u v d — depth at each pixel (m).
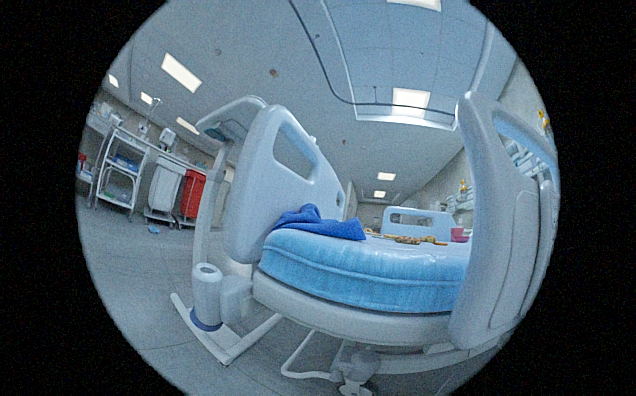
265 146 0.243
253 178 0.228
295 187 0.365
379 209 8.332
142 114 1.538
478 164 0.070
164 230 0.925
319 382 0.152
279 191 0.303
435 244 0.294
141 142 0.718
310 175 0.496
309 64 1.228
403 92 1.382
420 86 1.157
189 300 0.365
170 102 1.730
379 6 0.353
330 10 0.533
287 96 1.840
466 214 1.458
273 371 0.179
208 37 0.574
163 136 1.129
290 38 0.863
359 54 1.052
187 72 1.101
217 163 0.373
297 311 0.140
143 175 0.847
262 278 0.175
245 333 0.353
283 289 0.160
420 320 0.086
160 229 0.877
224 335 0.235
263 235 0.264
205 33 0.490
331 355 0.319
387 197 6.982
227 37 0.691
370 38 0.794
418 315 0.096
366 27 0.666
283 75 1.430
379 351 0.191
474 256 0.059
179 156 3.768
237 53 0.984
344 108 1.910
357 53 1.045
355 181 5.221
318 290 0.148
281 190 0.310
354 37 0.836
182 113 2.308
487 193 0.057
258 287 0.169
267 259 0.189
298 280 0.163
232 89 1.656
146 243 0.490
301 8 0.479
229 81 1.469
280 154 0.528
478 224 0.065
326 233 0.232
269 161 0.261
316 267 0.154
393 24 0.515
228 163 6.193
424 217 3.331
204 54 0.822
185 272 0.572
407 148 2.411
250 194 0.225
